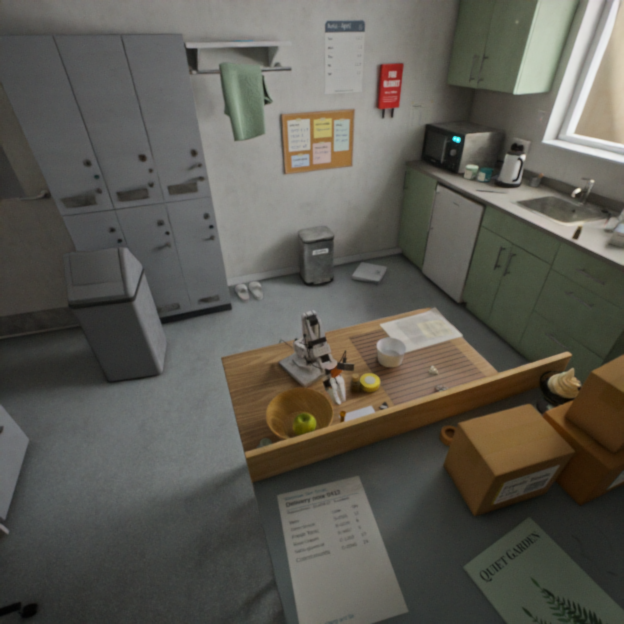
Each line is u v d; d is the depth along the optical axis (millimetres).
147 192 2332
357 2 2515
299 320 2975
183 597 1508
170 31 2279
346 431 948
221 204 2975
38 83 1883
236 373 1473
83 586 1544
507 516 862
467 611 721
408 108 3039
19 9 2026
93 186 2216
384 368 1481
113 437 2124
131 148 2172
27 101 1908
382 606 729
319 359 1290
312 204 3237
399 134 3139
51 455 2036
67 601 1504
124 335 2263
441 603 732
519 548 802
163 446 2074
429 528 845
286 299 3213
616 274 1837
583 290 2015
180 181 2362
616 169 2263
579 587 745
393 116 3013
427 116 3128
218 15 2312
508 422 859
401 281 3417
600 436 826
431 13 2703
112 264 2105
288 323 2947
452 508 880
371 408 1325
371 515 870
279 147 2876
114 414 2255
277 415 1270
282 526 853
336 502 896
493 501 835
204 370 2546
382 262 3705
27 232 2459
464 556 797
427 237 3271
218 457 2016
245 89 2309
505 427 849
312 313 1309
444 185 2947
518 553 795
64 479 1923
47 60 1848
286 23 2449
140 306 2235
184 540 1681
